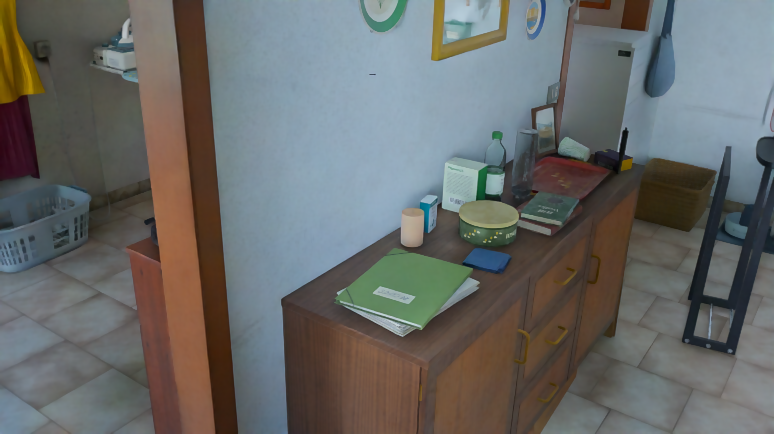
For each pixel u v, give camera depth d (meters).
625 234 2.790
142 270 2.042
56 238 3.805
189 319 1.619
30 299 3.356
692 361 3.035
